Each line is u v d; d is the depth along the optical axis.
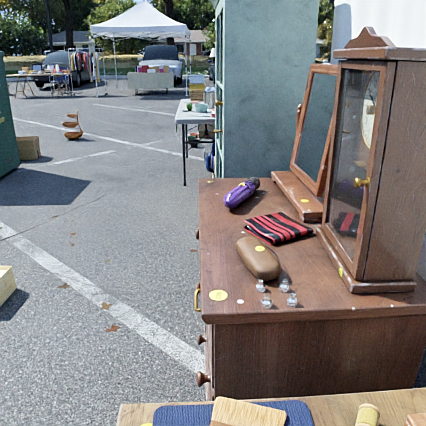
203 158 5.186
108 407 1.478
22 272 2.424
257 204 1.210
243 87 1.453
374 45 0.659
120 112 9.535
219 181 1.431
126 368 1.676
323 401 0.617
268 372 0.777
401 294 0.746
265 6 1.353
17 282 2.313
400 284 0.745
